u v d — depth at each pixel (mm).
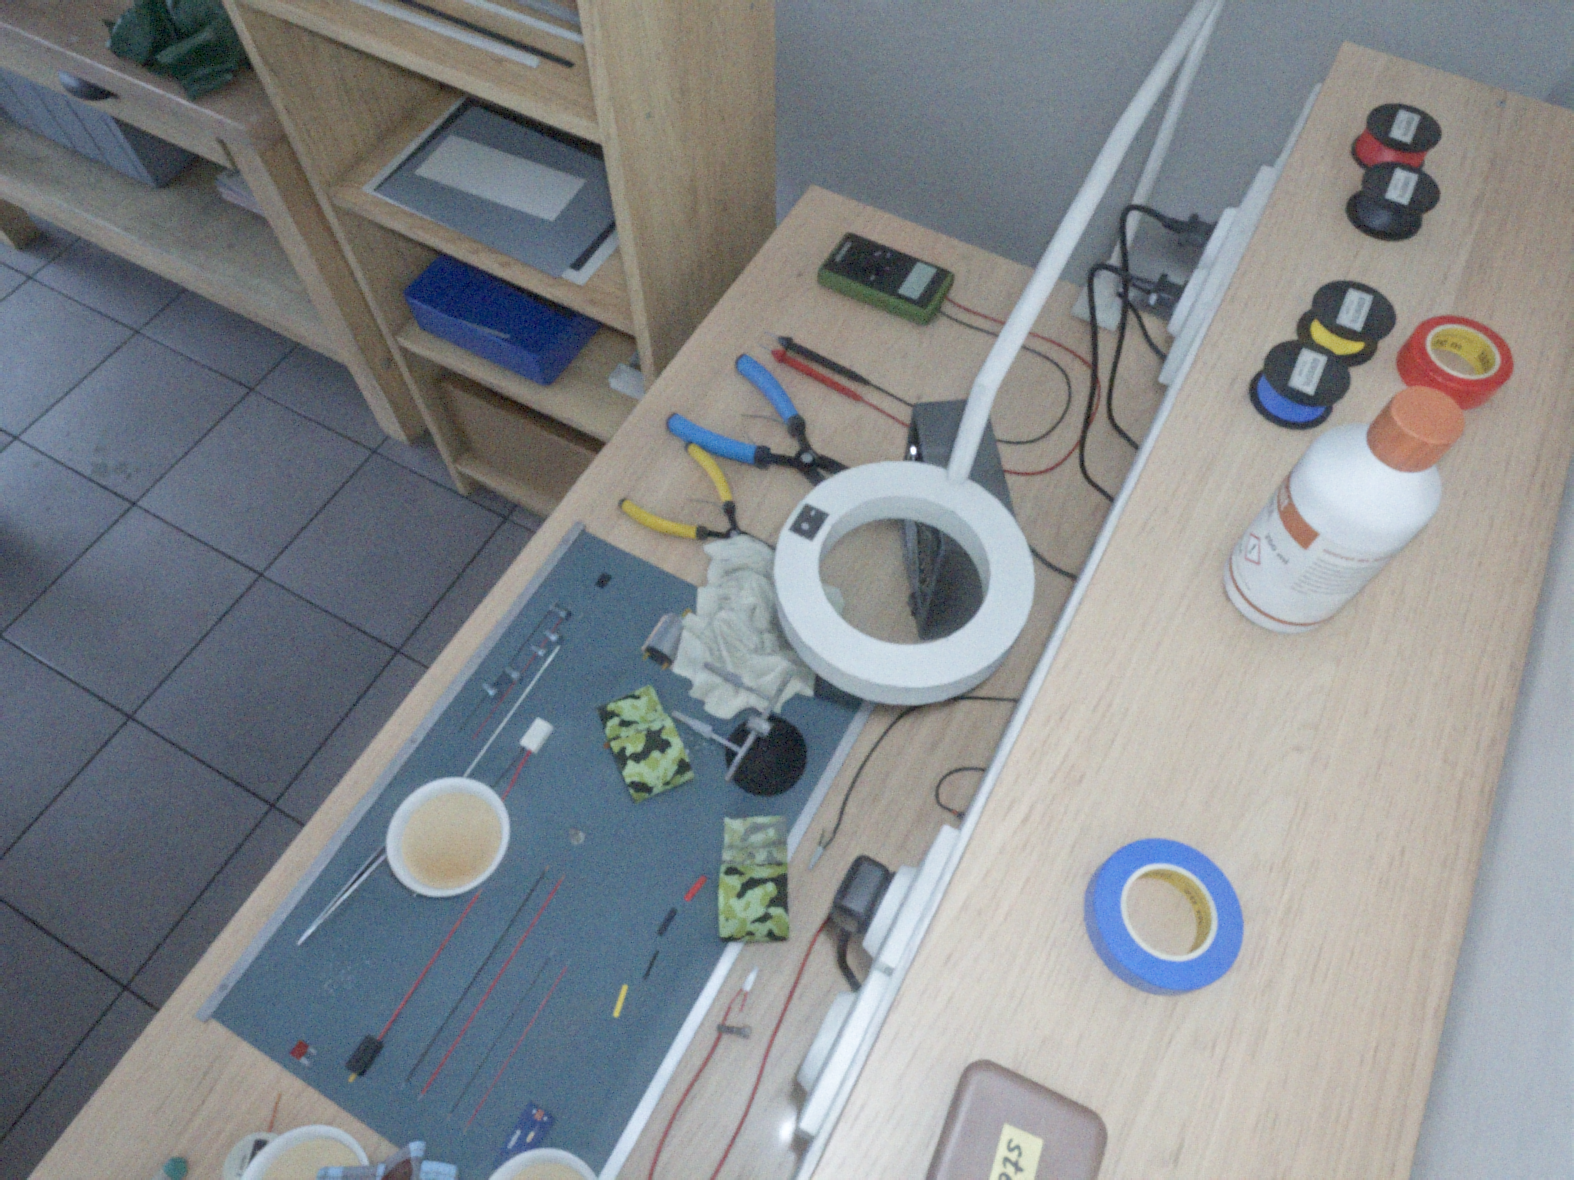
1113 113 1369
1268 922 476
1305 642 545
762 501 980
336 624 1750
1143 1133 434
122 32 1240
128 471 1898
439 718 870
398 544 1827
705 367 1059
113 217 1855
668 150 1035
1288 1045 451
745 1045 752
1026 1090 422
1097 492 988
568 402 1452
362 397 1985
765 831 824
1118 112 1365
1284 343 614
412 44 1008
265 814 1593
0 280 2126
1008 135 1473
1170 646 544
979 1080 424
